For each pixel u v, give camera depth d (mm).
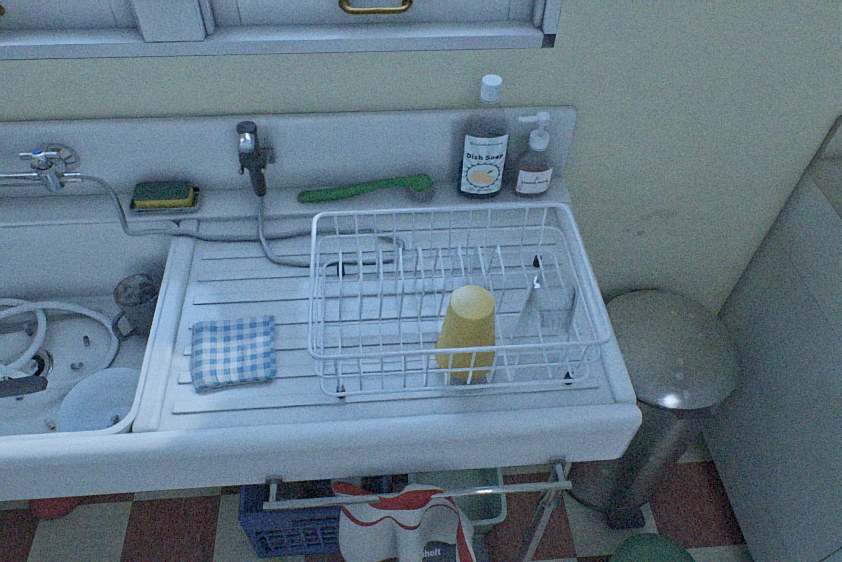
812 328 1305
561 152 1180
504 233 1142
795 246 1345
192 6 951
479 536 1667
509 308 1027
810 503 1336
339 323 971
